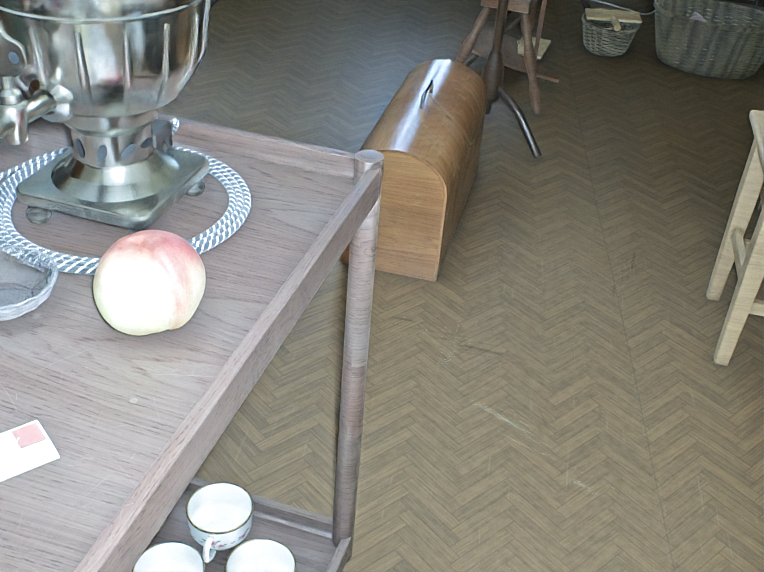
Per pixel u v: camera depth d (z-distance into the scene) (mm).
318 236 804
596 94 3016
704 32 3134
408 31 3396
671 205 2410
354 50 3190
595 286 2061
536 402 1718
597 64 3254
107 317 677
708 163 2641
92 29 677
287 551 1166
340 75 2989
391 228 1981
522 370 1794
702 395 1770
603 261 2152
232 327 722
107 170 803
